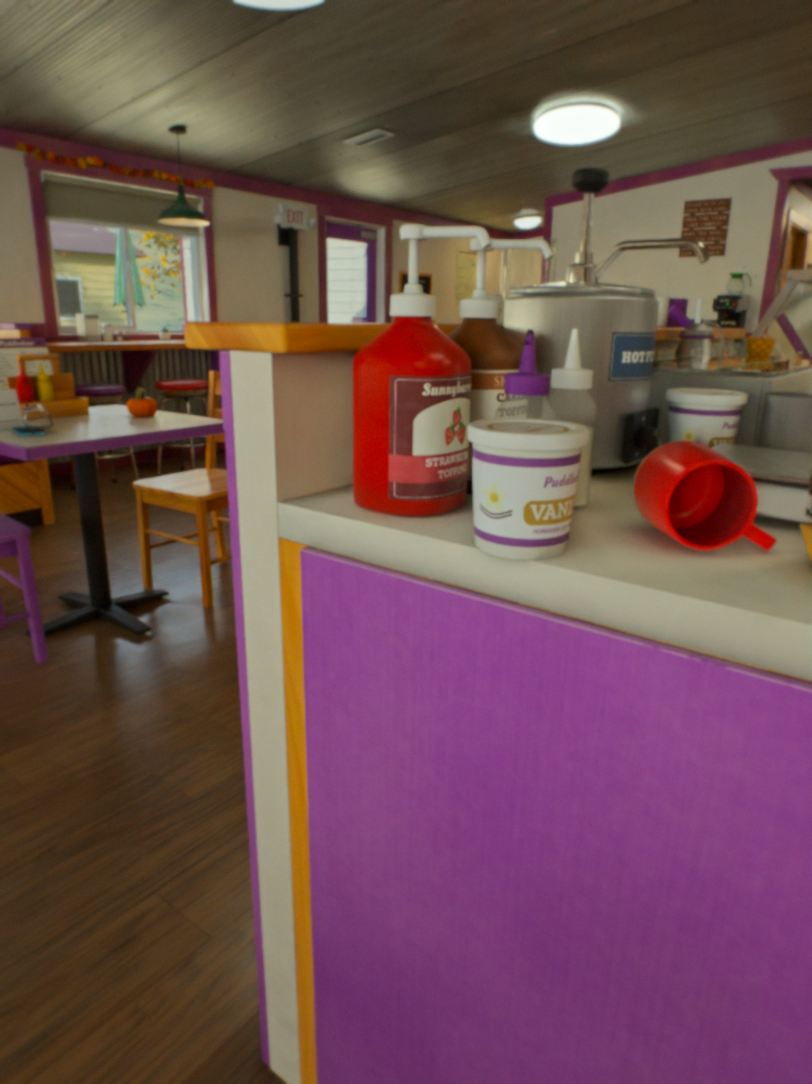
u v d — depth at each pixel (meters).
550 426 0.626
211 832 1.599
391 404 0.704
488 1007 0.747
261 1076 1.079
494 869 0.698
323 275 6.807
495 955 0.724
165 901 1.406
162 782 1.769
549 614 0.603
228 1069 1.089
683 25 3.775
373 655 0.733
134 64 3.725
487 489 0.604
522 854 0.672
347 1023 0.914
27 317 4.755
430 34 3.670
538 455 0.576
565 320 0.886
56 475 5.107
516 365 0.807
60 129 4.519
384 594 0.705
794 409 0.902
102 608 2.686
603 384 0.902
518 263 9.415
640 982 0.623
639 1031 0.635
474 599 0.640
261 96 4.284
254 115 4.589
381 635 0.720
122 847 1.548
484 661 0.648
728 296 6.205
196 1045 1.124
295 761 0.874
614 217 7.124
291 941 0.972
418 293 0.716
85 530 2.606
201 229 5.709
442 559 0.667
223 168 5.622
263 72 3.954
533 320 0.909
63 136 4.659
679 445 0.661
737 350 6.257
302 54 3.791
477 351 0.790
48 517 3.939
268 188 6.103
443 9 3.428
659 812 0.575
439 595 0.663
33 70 3.687
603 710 0.585
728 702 0.521
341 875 0.850
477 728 0.671
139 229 5.276
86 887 1.436
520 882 0.681
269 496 0.794
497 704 0.650
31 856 1.515
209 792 1.735
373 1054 0.895
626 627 0.570
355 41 3.689
